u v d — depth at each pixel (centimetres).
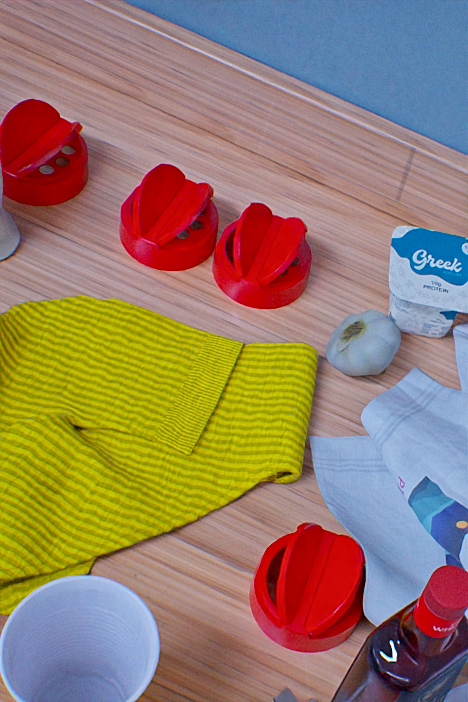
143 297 75.2
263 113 81.5
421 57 75.3
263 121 82.1
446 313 75.6
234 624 63.8
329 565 64.2
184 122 85.1
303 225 76.1
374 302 79.2
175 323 74.0
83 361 70.9
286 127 81.7
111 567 64.1
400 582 64.6
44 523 63.1
